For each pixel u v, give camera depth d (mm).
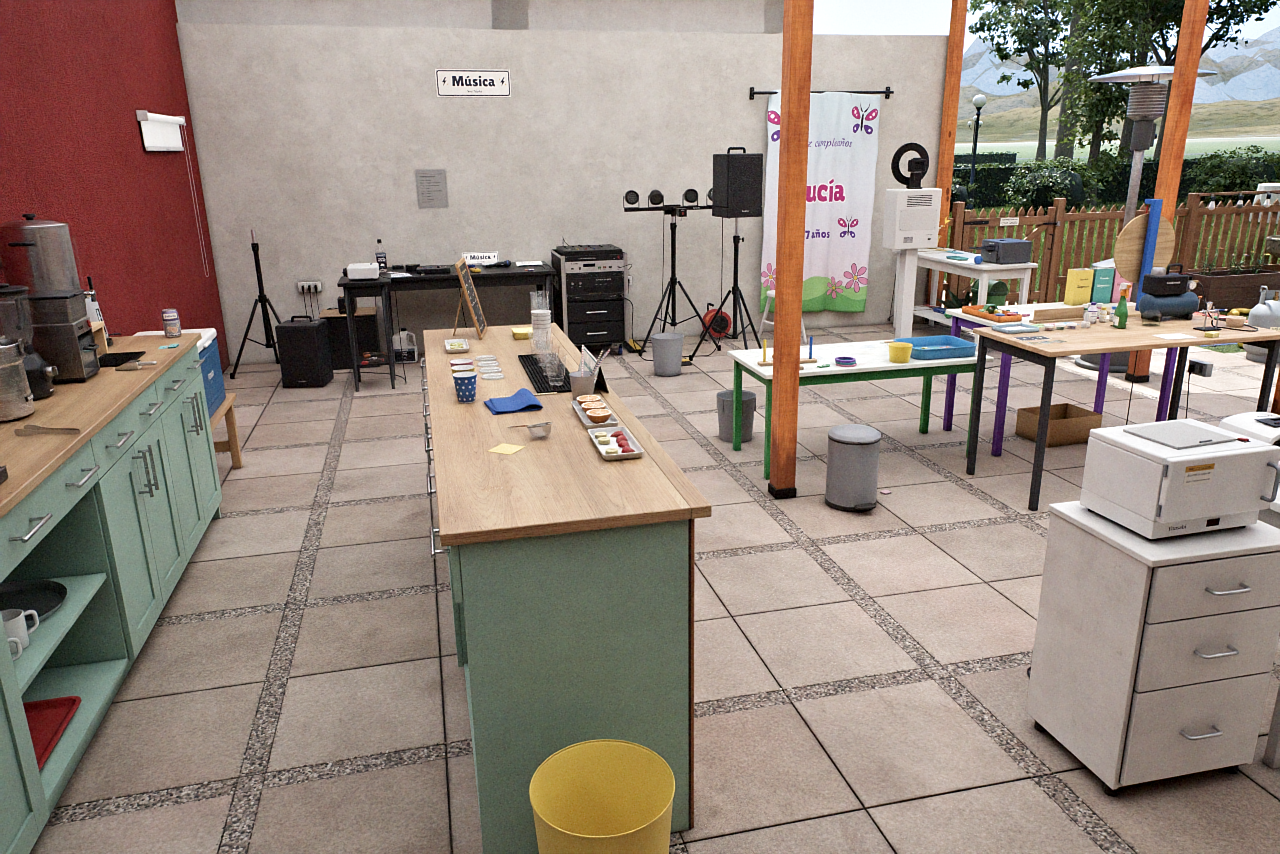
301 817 2427
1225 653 2315
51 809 2468
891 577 3710
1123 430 2430
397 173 7498
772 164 8131
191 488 3905
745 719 2805
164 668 3140
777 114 8010
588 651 2137
